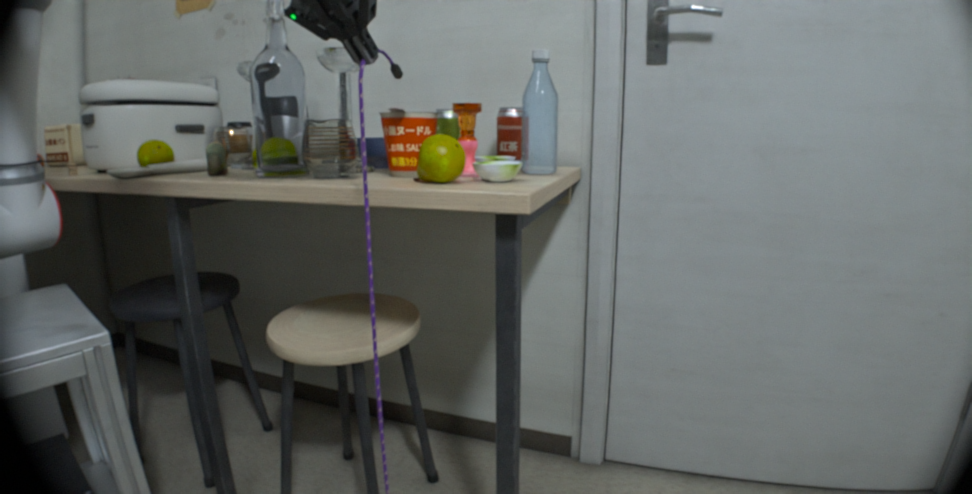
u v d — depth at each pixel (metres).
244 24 1.190
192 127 0.977
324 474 1.037
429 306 1.161
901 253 0.825
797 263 0.890
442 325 1.159
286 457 0.856
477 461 1.099
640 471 1.054
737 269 0.928
